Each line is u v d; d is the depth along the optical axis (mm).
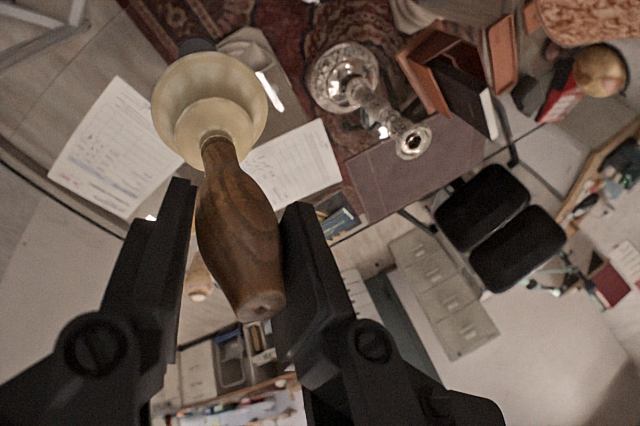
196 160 130
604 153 999
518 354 2084
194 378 2669
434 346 2481
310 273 56
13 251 711
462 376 2203
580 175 1134
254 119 163
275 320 70
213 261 60
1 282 617
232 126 126
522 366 2006
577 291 2108
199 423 2854
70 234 1025
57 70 760
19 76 688
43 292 773
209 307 2515
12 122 783
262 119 180
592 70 462
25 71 691
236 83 146
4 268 649
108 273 1150
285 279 68
